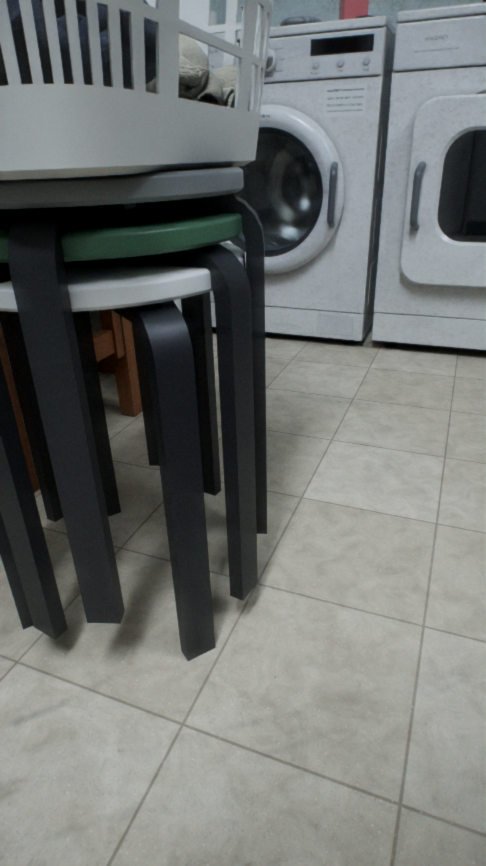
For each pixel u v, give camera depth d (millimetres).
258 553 819
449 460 1049
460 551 809
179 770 530
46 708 595
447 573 768
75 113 342
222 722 574
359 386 1395
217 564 800
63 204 420
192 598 609
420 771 522
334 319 1650
